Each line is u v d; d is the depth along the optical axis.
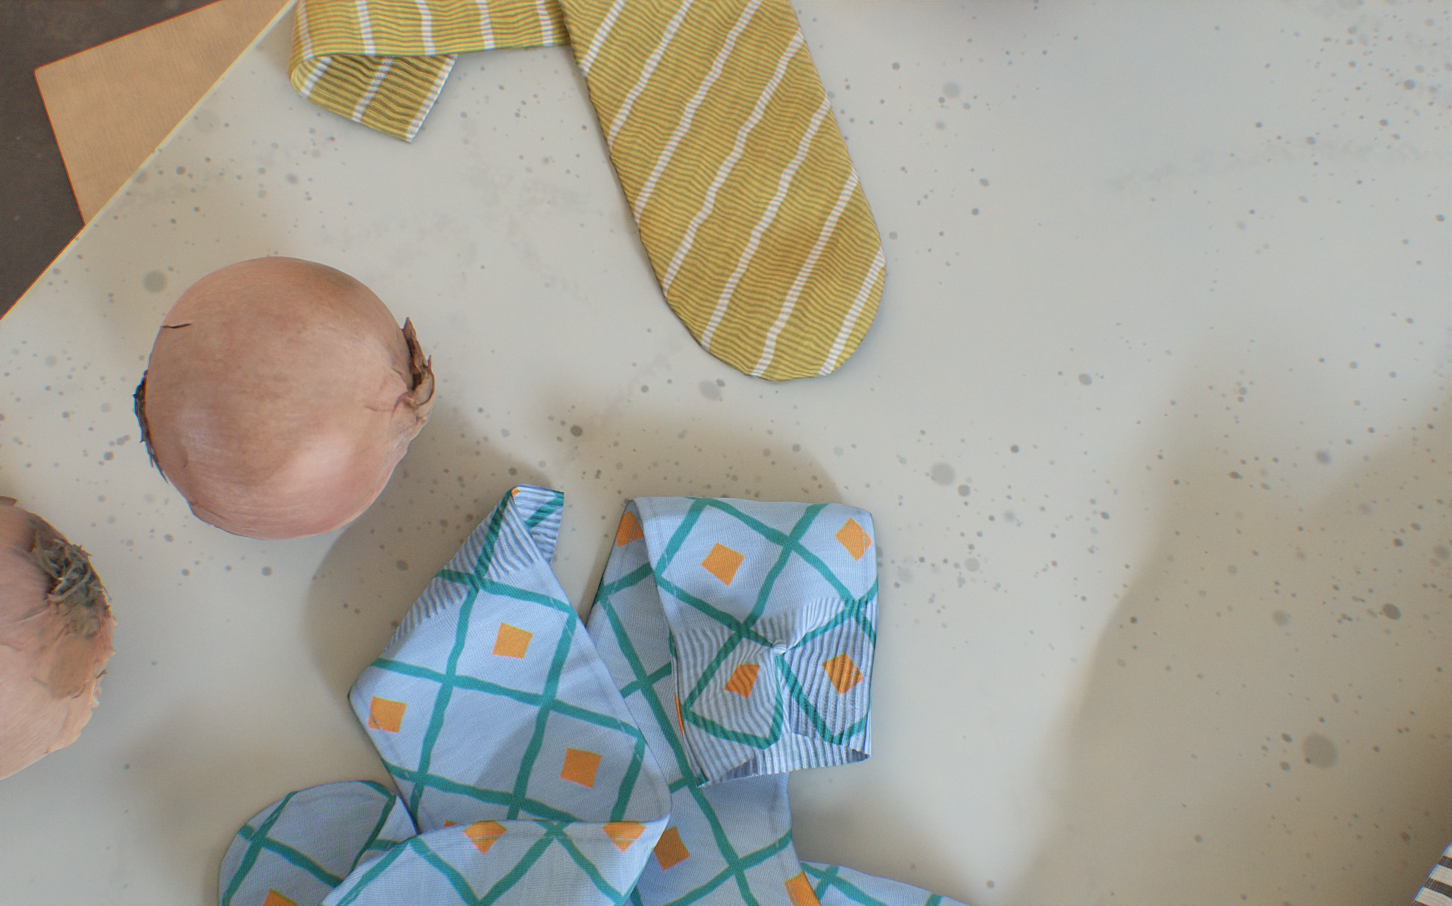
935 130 0.421
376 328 0.348
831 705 0.372
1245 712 0.381
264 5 1.424
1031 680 0.383
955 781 0.377
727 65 0.422
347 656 0.385
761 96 0.420
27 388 0.403
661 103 0.419
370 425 0.342
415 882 0.361
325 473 0.337
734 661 0.375
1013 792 0.376
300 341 0.331
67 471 0.397
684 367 0.404
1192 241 0.412
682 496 0.395
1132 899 0.370
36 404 0.402
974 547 0.392
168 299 0.409
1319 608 0.388
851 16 0.429
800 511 0.381
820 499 0.395
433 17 0.422
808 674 0.375
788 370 0.400
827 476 0.396
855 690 0.374
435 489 0.396
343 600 0.389
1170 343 0.405
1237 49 0.427
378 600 0.389
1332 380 0.403
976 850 0.373
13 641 0.325
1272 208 0.415
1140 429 0.399
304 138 0.421
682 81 0.421
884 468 0.397
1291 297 0.408
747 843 0.364
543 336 0.406
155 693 0.383
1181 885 0.371
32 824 0.375
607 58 0.422
